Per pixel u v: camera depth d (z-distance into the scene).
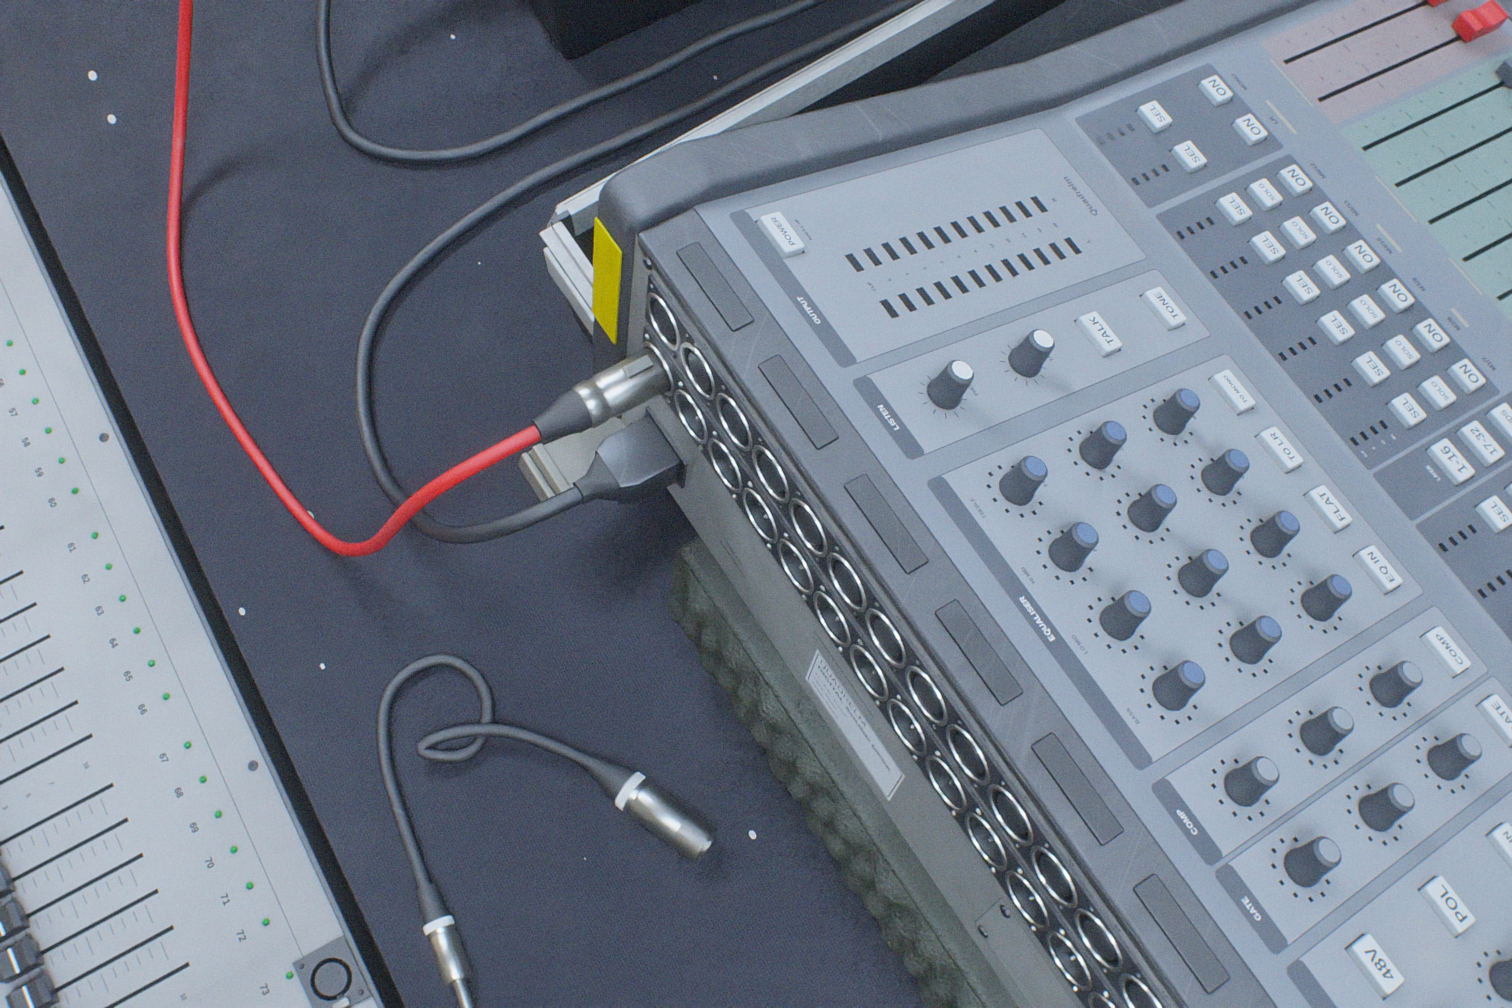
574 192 0.957
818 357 0.644
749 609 0.761
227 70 0.987
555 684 0.857
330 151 0.967
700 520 0.761
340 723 0.851
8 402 0.913
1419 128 0.831
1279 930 0.575
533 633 0.866
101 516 0.889
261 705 0.972
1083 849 0.572
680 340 0.665
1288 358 0.742
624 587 0.875
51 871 0.827
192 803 0.836
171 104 0.979
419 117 0.975
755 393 0.631
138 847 0.830
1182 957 0.559
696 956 0.810
